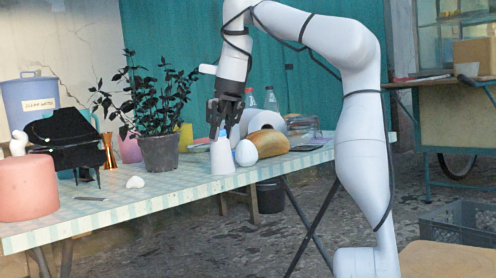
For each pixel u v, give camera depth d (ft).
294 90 12.927
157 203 3.139
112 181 3.863
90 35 8.920
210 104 3.474
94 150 3.529
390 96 15.917
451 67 9.199
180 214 10.571
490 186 10.791
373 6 15.152
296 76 12.911
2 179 2.822
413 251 4.077
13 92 7.255
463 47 8.170
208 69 3.598
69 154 3.376
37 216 2.893
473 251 3.937
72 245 2.993
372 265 2.392
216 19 11.125
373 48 2.782
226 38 3.500
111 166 4.503
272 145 4.058
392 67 15.678
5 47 7.970
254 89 11.994
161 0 10.166
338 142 2.657
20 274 8.199
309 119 4.262
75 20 8.728
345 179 2.596
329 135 5.248
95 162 3.536
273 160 4.032
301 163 4.039
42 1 8.340
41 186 2.913
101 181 3.918
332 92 13.898
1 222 2.883
